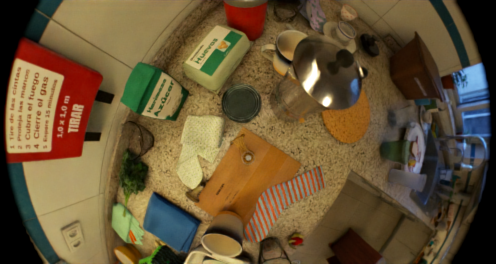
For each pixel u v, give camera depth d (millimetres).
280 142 317
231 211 305
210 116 317
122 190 308
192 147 307
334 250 1006
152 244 299
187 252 286
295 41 274
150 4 164
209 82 260
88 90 118
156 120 319
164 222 286
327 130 318
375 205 1171
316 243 1157
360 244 809
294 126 318
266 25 331
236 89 292
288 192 306
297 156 315
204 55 254
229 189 307
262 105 320
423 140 281
